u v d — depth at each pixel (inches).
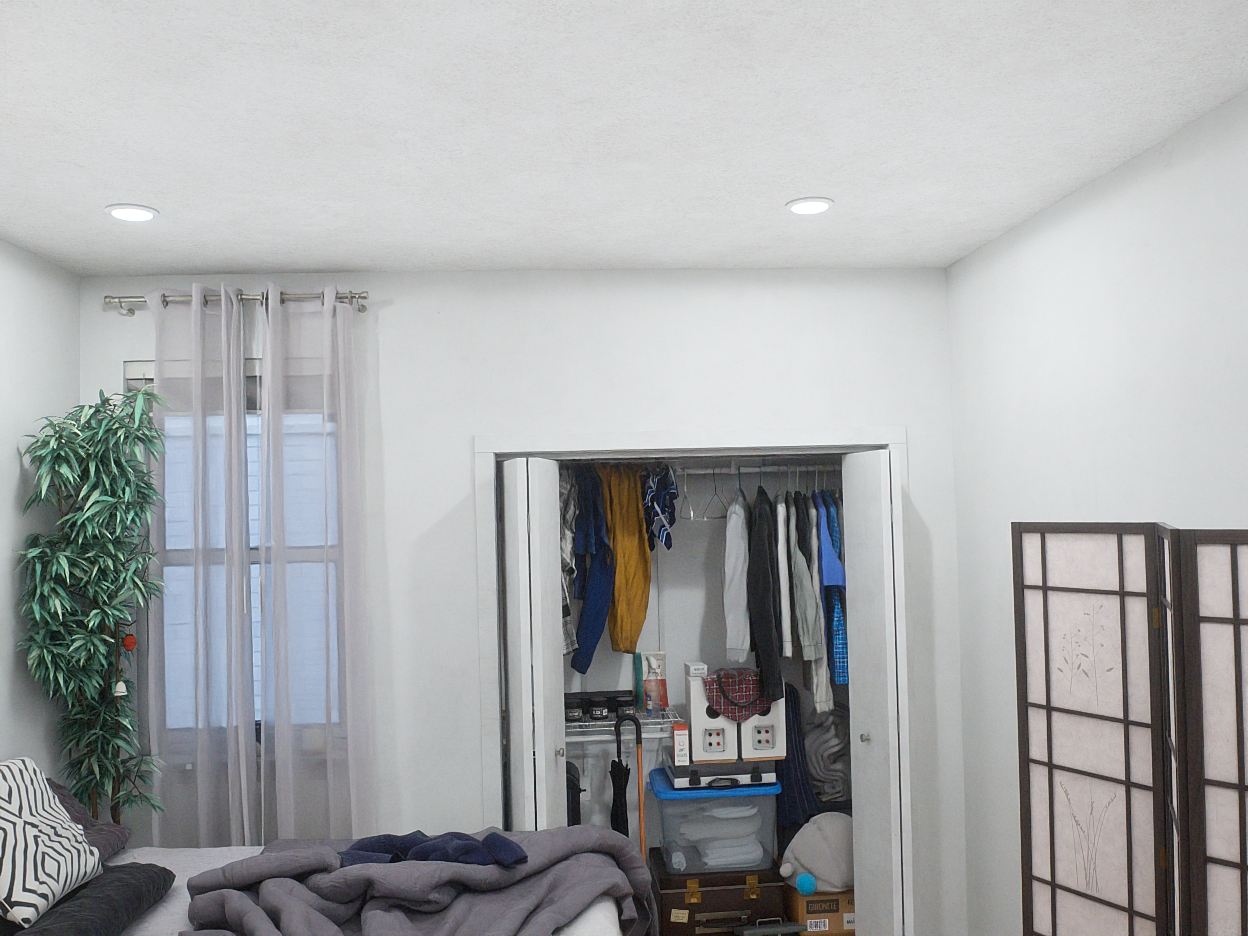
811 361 153.72
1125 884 100.84
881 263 152.02
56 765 134.71
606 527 168.48
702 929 161.90
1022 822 111.39
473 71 80.60
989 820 144.04
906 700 141.85
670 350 152.08
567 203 117.50
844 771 174.47
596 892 109.63
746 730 164.24
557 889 111.24
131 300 142.06
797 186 113.14
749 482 182.52
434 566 148.04
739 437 151.70
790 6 71.04
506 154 100.29
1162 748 97.26
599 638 166.89
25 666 127.49
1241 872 76.93
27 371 129.96
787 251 143.28
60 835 104.78
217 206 114.24
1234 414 90.31
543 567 140.86
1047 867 108.94
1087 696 104.89
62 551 128.21
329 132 92.79
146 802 133.52
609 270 151.84
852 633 154.27
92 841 121.02
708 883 162.38
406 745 146.68
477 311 150.04
